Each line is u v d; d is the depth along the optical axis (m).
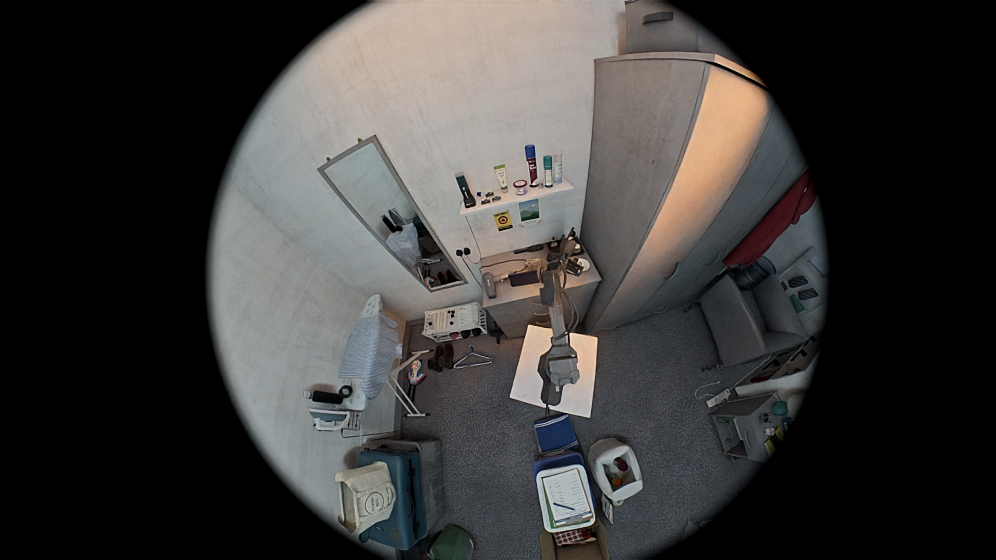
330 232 0.909
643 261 0.747
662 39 0.242
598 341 1.644
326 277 1.118
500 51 0.465
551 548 0.556
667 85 0.300
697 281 1.149
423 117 0.609
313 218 0.800
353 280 1.298
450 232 1.135
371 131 0.588
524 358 0.967
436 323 1.726
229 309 0.404
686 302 1.674
